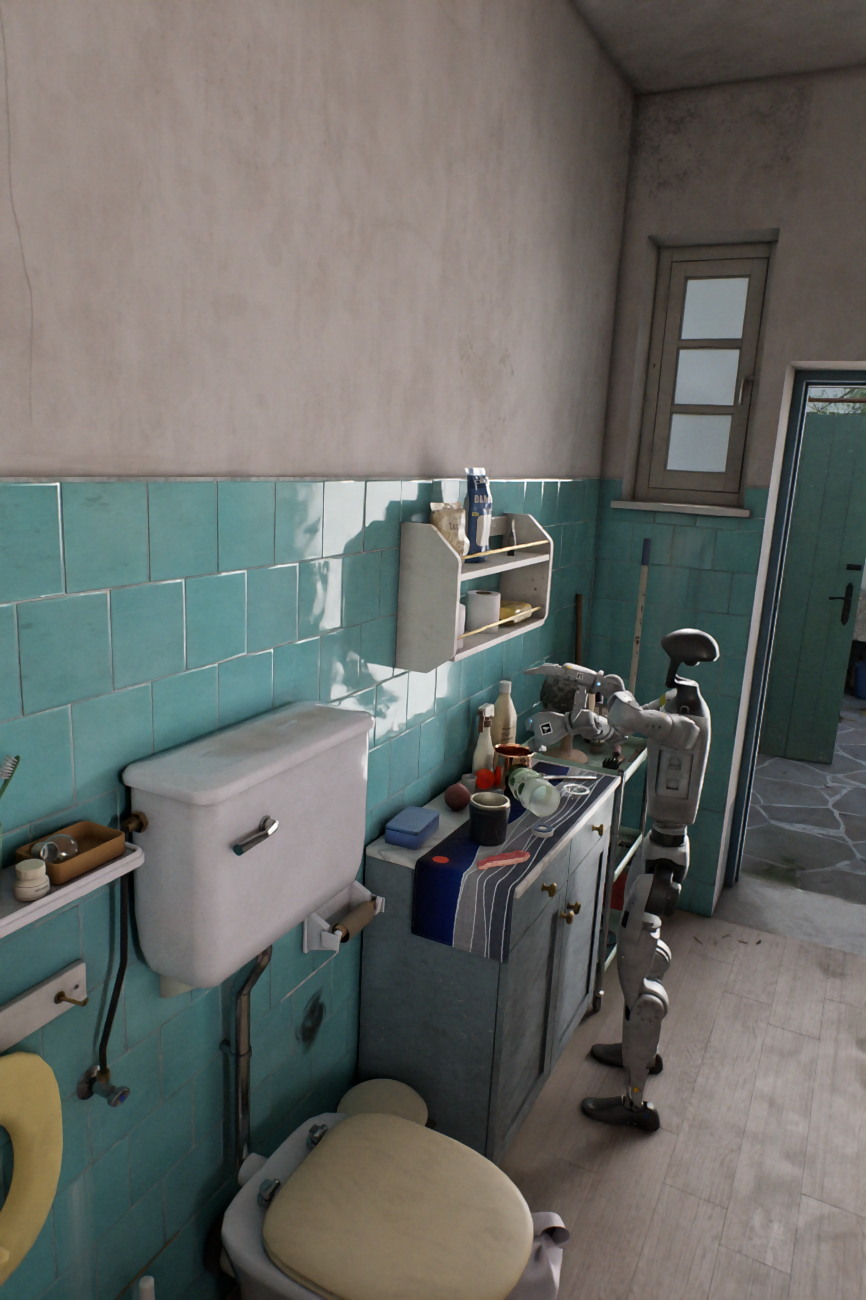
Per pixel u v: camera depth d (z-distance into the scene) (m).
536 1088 2.277
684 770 2.125
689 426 3.320
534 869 1.946
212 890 1.274
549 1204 2.057
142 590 1.292
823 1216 2.064
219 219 1.330
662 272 3.246
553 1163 2.178
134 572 1.272
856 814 4.525
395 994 2.058
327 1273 1.376
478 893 1.887
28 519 1.101
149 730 1.348
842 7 2.364
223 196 1.330
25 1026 1.197
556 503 2.870
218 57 1.279
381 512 1.875
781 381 2.958
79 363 1.144
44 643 1.150
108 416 1.198
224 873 1.287
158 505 1.295
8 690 1.112
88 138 1.105
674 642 2.119
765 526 3.090
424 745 2.242
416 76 1.758
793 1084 2.504
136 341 1.222
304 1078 1.944
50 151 1.061
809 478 4.988
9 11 0.989
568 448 2.920
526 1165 2.167
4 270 1.031
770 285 3.091
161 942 1.325
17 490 1.080
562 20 2.356
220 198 1.325
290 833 1.429
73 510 1.160
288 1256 1.404
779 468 3.212
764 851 4.027
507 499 2.493
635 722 1.931
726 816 3.369
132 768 1.290
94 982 1.323
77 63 1.076
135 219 1.189
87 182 1.114
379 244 1.729
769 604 3.392
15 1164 1.186
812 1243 1.990
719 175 2.930
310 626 1.699
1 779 1.123
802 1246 1.981
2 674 1.101
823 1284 1.891
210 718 1.473
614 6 2.421
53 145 1.063
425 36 1.765
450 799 2.219
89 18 1.081
